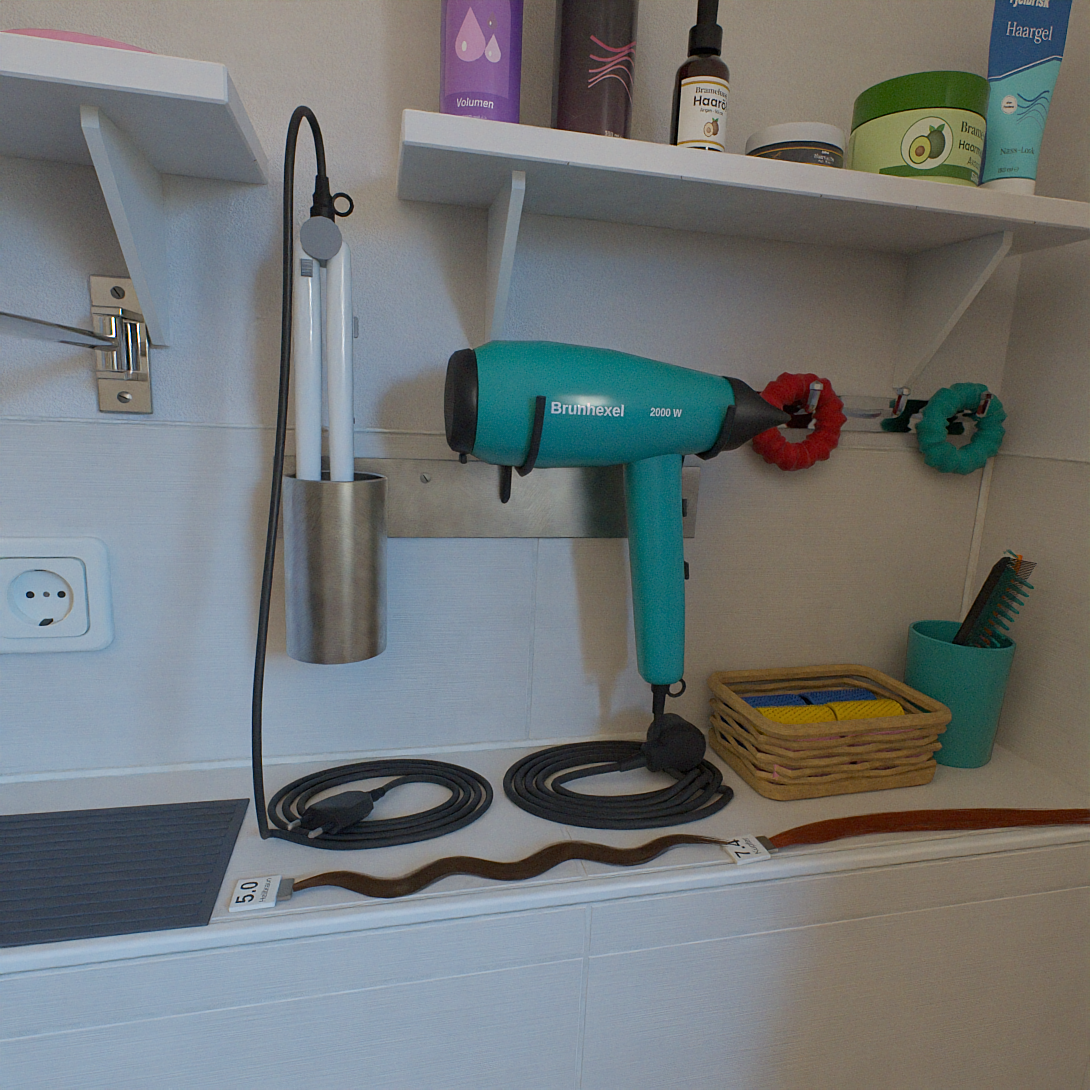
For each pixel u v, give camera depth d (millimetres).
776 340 598
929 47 580
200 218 486
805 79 562
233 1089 401
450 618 569
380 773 541
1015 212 492
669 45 534
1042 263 617
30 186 461
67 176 464
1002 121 534
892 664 677
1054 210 499
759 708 572
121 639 516
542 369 446
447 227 523
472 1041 431
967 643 582
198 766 540
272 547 414
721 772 574
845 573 646
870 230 537
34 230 466
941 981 512
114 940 373
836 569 643
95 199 470
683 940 453
